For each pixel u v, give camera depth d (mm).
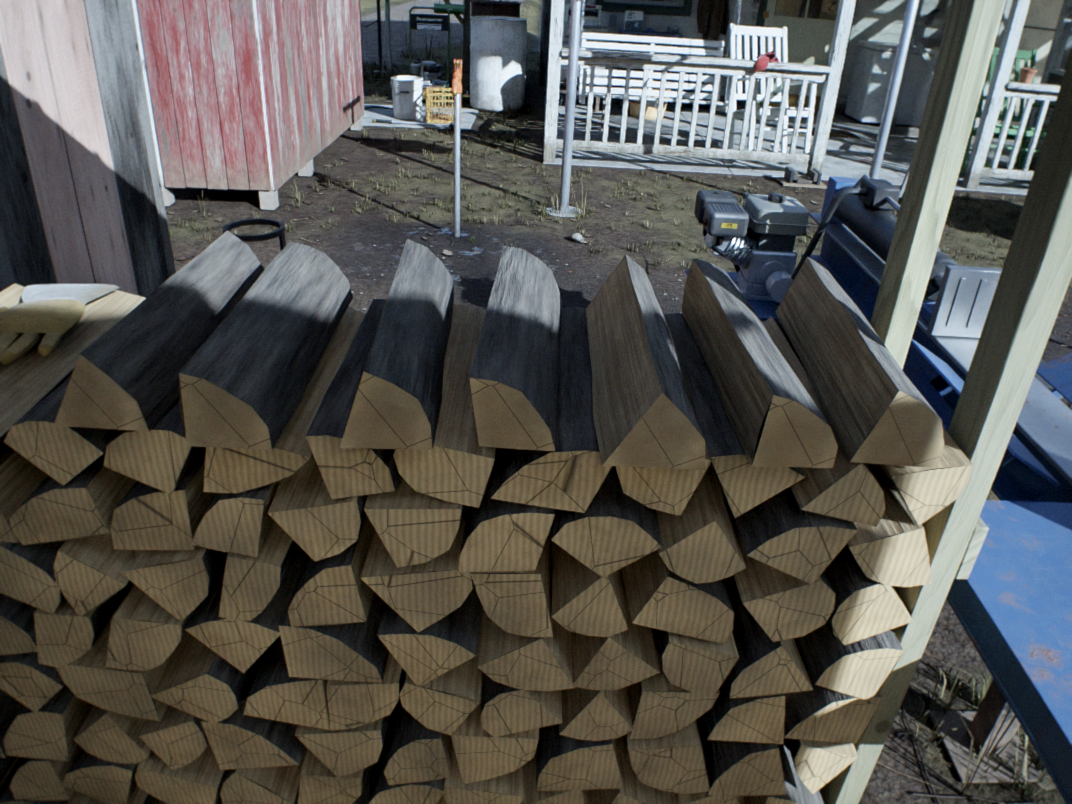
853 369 887
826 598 934
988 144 6087
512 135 7104
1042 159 745
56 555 937
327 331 1006
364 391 771
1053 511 1277
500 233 4600
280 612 992
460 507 863
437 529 875
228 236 1107
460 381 961
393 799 1119
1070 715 912
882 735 1082
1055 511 1277
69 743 1083
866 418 822
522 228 4701
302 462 844
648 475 845
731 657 974
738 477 847
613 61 5859
